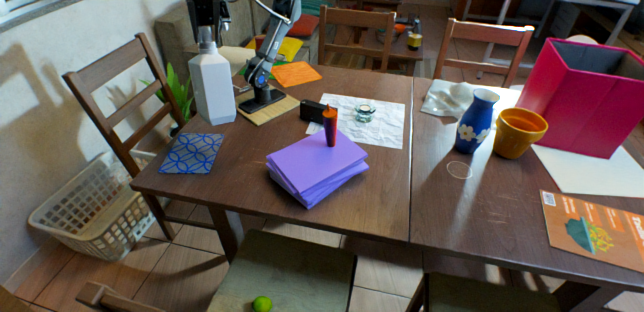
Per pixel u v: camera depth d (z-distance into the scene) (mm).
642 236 774
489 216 817
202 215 1719
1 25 1153
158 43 2016
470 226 791
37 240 1448
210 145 1001
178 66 2044
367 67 2579
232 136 1044
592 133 967
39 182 1417
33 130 1354
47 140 1423
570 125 973
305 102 1089
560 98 929
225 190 861
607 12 3063
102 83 1106
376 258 1550
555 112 960
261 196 848
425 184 900
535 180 924
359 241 1623
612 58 1043
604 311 1186
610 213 830
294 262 1019
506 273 1505
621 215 825
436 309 916
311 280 974
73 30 1454
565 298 969
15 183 1313
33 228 1421
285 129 1081
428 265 1528
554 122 981
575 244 753
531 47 3756
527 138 904
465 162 977
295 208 820
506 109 990
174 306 1346
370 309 1361
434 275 997
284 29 1079
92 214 1702
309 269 1002
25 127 1318
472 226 791
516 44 1506
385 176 920
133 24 1793
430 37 3891
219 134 1046
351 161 850
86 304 461
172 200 1793
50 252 1515
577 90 899
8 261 1325
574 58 1077
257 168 931
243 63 1915
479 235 771
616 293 836
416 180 911
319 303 920
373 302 1384
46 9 1305
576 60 1080
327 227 789
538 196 876
